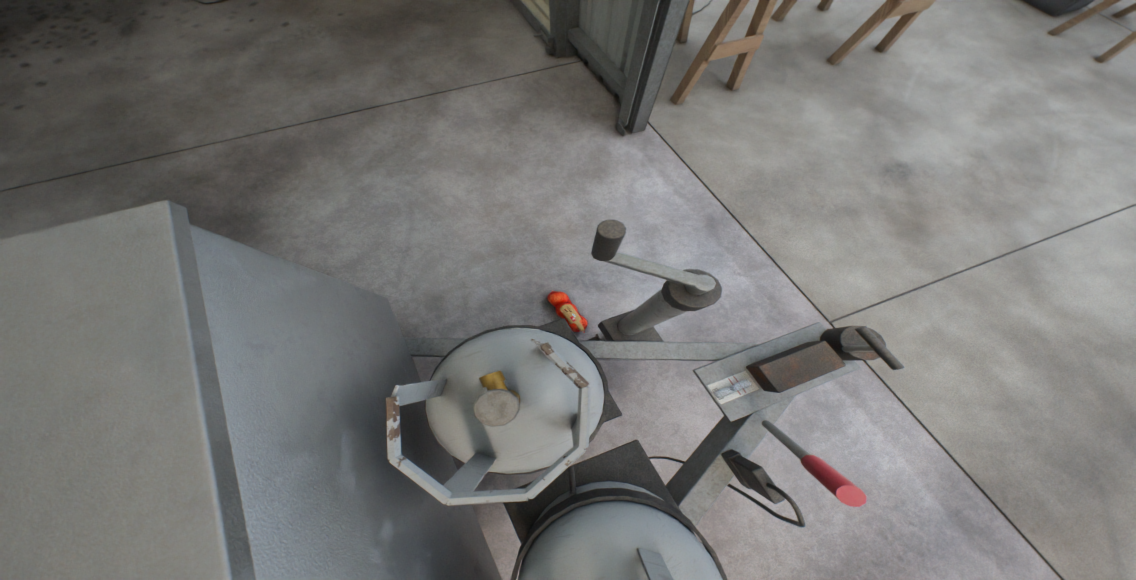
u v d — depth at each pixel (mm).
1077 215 1483
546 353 321
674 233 1418
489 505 1034
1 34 1846
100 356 257
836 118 1690
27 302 272
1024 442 1125
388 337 612
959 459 1102
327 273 1325
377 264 1343
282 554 251
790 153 1597
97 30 1870
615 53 1534
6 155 1526
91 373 252
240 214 1424
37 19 1900
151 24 1897
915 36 1953
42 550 211
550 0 1578
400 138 1599
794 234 1425
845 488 350
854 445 1114
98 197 1447
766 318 1279
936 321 1284
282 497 274
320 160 1541
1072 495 1067
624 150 1590
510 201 1469
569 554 375
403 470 280
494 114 1667
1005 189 1533
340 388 413
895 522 1032
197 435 237
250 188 1476
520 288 1312
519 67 1802
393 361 580
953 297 1324
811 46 1905
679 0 1041
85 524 216
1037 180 1556
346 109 1666
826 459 1097
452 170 1530
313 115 1648
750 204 1481
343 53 1826
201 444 235
